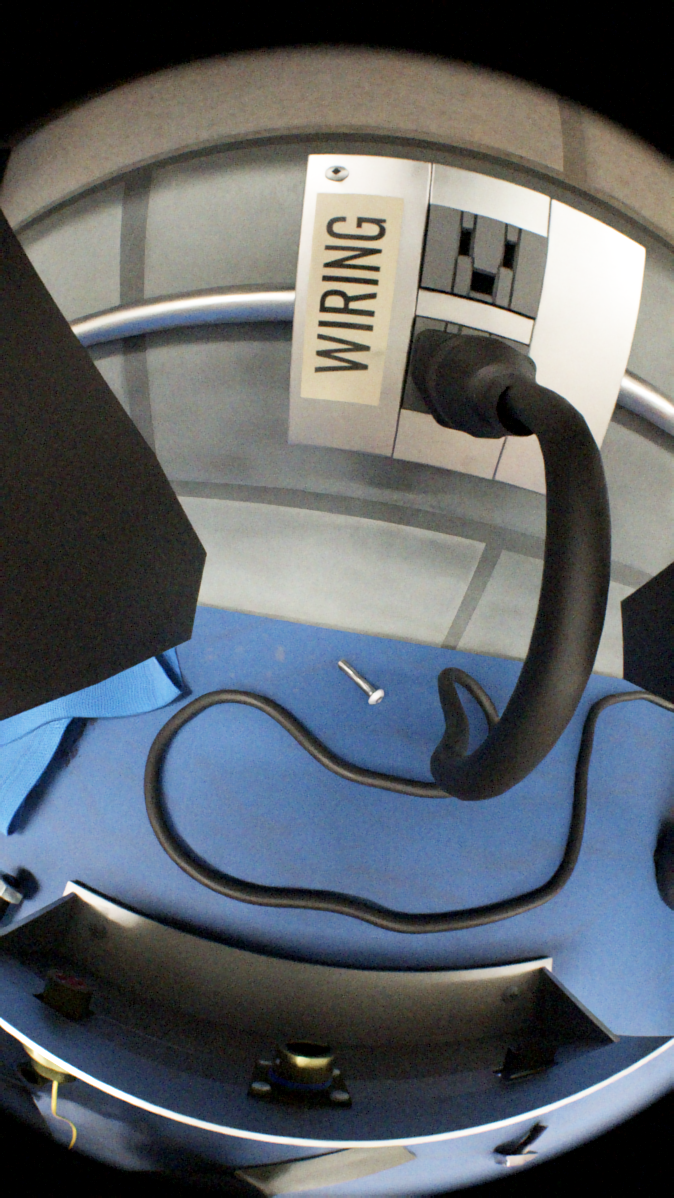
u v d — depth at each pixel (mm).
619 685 209
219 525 201
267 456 167
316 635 224
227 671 199
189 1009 74
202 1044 51
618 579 173
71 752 151
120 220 73
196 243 89
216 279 103
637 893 103
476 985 85
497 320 68
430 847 137
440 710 191
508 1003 75
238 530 201
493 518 168
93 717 168
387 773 163
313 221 55
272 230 85
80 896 100
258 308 100
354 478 168
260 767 161
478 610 213
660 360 81
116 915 98
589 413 78
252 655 209
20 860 104
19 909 87
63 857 113
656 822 131
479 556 186
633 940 83
